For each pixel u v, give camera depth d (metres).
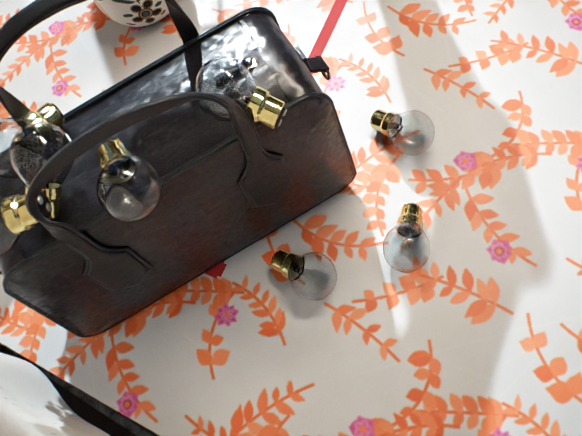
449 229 0.586
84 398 1.341
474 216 0.586
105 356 0.602
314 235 0.609
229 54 0.472
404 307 0.566
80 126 0.474
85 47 0.760
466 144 0.615
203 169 0.452
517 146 0.604
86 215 0.444
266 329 0.582
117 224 0.453
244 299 0.598
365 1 0.706
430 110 0.637
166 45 0.736
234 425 0.554
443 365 0.540
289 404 0.552
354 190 0.619
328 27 0.701
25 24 0.397
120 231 0.461
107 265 0.483
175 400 0.573
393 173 0.618
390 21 0.689
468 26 0.668
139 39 0.748
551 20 0.651
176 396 0.574
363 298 0.576
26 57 0.773
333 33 0.697
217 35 0.484
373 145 0.634
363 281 0.582
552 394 0.514
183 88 0.467
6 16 0.809
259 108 0.419
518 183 0.590
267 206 0.552
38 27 0.789
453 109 0.633
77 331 0.574
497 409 0.518
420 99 0.644
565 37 0.640
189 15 0.748
